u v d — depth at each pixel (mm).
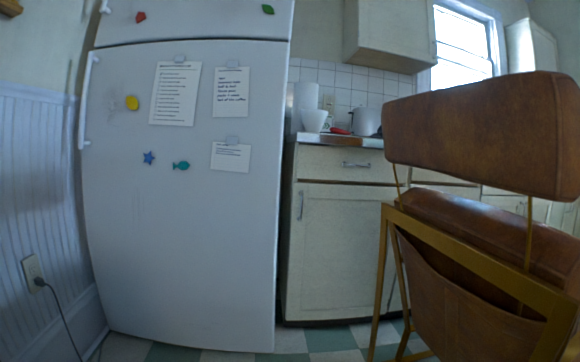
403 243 681
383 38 1270
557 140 212
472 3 1616
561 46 1449
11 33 317
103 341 764
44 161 573
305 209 1023
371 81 1602
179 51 738
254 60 778
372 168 1039
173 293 832
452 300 481
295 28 1503
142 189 776
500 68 1714
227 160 801
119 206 770
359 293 1113
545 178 232
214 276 845
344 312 1108
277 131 816
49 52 506
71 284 682
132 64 717
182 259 823
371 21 1250
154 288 820
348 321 1208
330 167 1016
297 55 1528
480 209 463
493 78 303
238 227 836
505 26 1665
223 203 820
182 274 829
